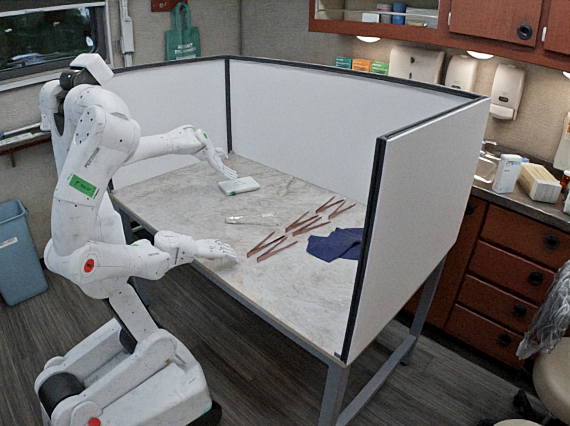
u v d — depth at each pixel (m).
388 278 0.813
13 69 1.702
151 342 1.142
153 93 1.622
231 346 1.771
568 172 1.302
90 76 0.758
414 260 0.934
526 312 1.351
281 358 1.713
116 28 2.033
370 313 0.809
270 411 1.453
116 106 0.655
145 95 1.596
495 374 1.570
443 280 1.622
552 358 1.037
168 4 2.197
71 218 0.614
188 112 1.807
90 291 0.901
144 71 1.546
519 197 1.284
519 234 1.291
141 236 2.621
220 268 1.165
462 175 1.039
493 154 1.718
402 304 1.014
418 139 0.659
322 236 1.325
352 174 1.567
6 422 1.249
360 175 1.539
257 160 1.974
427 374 1.609
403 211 0.728
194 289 2.141
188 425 1.167
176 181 1.748
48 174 2.059
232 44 2.719
